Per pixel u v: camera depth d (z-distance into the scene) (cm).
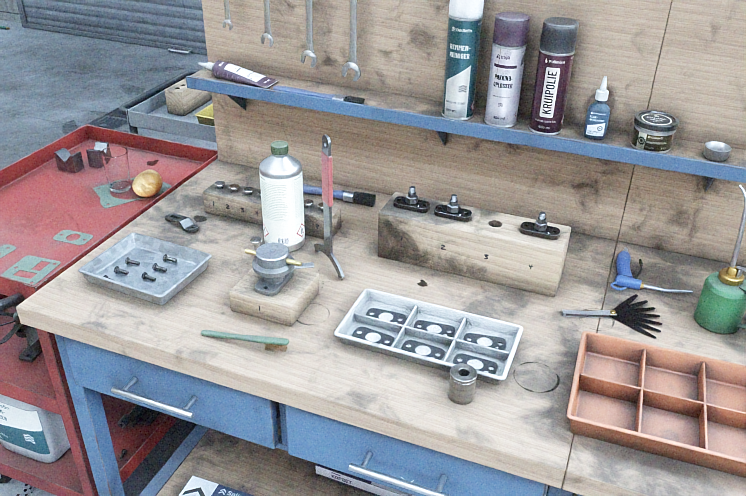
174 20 533.0
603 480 103.7
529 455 107.3
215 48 171.7
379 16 153.1
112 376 137.9
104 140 216.0
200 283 142.2
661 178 148.2
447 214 143.8
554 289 139.5
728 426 112.6
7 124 424.1
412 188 145.2
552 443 109.3
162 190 191.9
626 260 148.3
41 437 190.7
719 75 134.7
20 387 168.4
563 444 109.2
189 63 521.2
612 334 131.4
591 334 125.1
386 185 173.1
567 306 138.2
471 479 115.9
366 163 172.1
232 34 168.1
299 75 167.0
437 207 145.8
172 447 222.0
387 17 152.5
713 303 130.1
